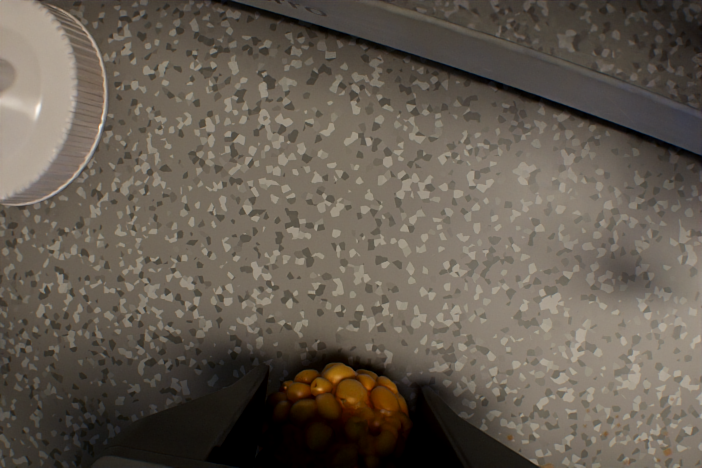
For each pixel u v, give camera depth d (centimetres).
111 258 23.2
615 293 20.8
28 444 24.0
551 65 15.2
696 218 20.4
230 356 22.7
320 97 22.0
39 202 23.5
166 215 22.8
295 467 18.3
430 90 21.5
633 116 17.2
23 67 20.9
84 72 21.6
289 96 22.1
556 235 21.0
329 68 21.9
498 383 21.4
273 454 18.8
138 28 22.8
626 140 20.6
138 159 22.9
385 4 15.4
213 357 22.8
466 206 21.4
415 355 21.8
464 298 21.5
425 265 21.7
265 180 22.3
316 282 22.2
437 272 21.6
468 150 21.4
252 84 22.3
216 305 22.7
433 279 21.6
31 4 21.2
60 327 23.6
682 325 20.6
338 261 22.0
